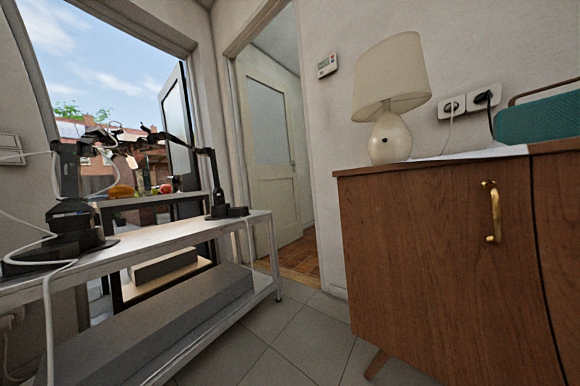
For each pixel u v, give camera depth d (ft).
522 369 1.390
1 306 1.501
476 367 1.525
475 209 1.394
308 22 3.574
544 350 1.321
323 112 3.554
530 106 1.608
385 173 1.743
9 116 3.019
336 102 3.365
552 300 1.266
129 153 3.689
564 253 1.214
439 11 2.428
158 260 4.102
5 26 3.114
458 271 1.495
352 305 2.120
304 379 2.349
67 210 2.193
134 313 2.790
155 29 4.861
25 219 3.039
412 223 1.648
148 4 4.476
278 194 6.994
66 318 3.298
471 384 1.561
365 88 2.087
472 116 2.307
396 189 1.698
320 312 3.410
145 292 3.480
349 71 3.164
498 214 1.233
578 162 1.154
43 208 3.149
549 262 1.247
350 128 3.250
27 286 1.560
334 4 3.231
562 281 1.234
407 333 1.787
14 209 2.984
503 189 1.307
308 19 3.568
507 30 2.135
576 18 1.939
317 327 3.084
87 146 2.496
